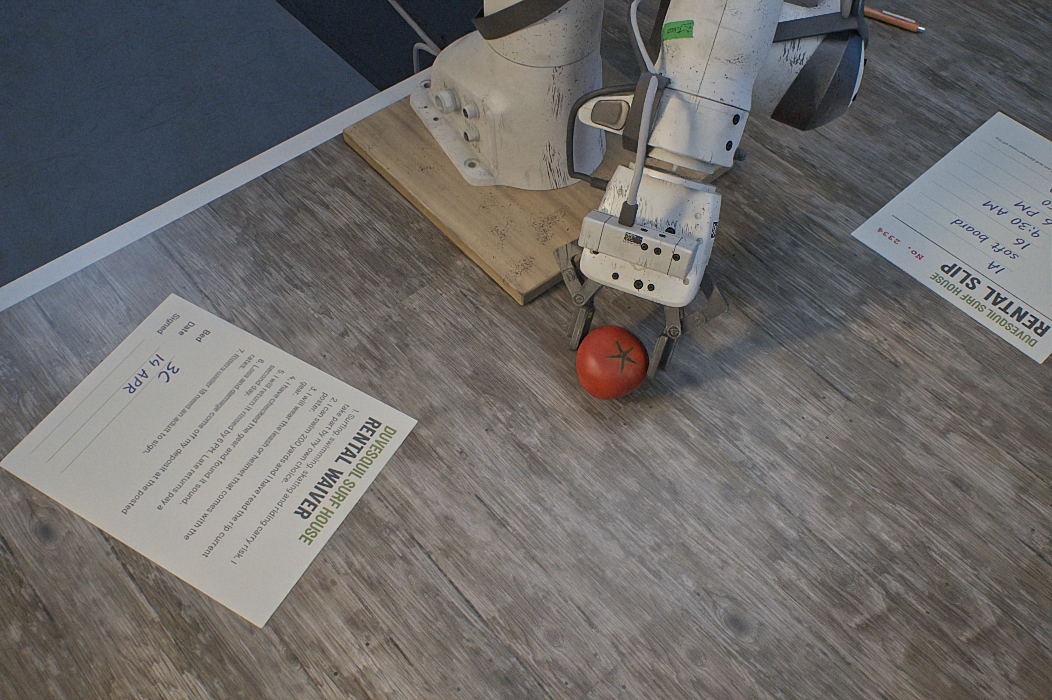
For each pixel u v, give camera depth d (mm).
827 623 780
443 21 2572
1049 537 827
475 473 851
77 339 923
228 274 972
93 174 2236
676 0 793
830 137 1103
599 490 844
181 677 746
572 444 869
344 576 795
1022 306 968
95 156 2269
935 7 1245
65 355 912
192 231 1003
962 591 798
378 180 1050
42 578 788
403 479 846
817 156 1085
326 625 771
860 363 926
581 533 821
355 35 2532
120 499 828
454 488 842
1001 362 930
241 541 809
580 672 754
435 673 752
